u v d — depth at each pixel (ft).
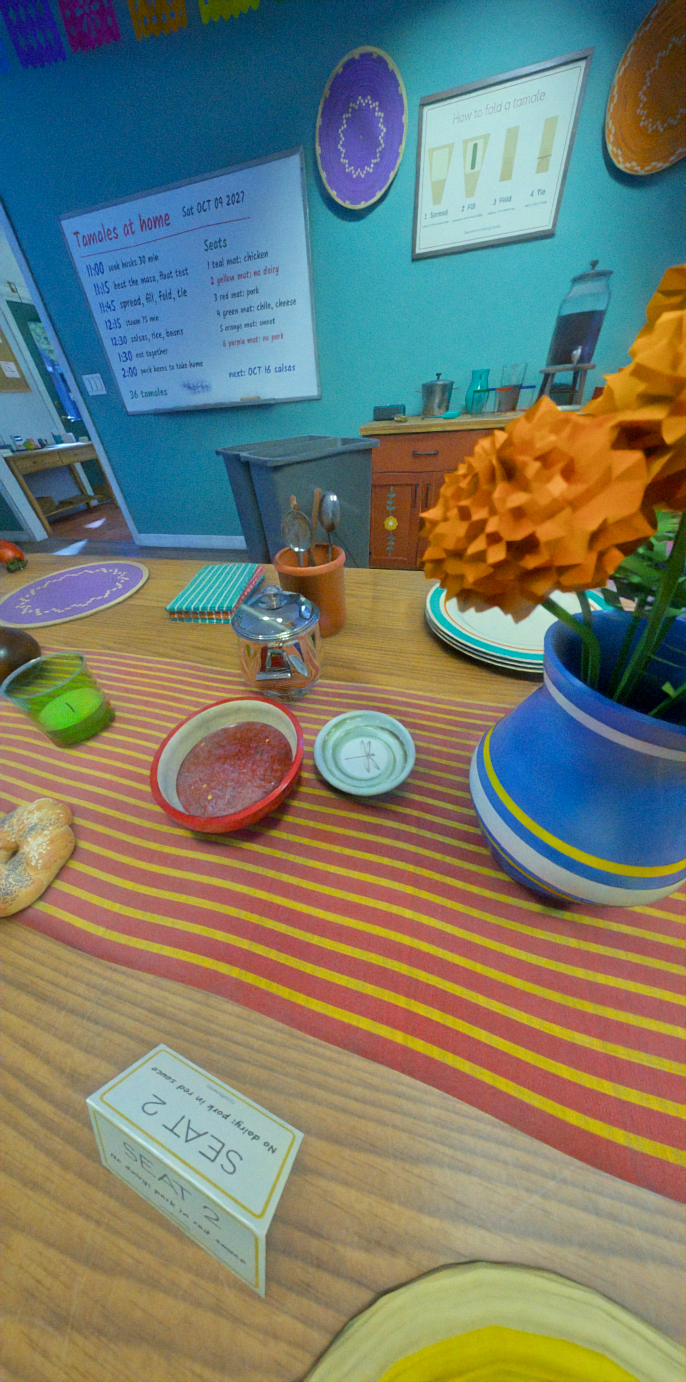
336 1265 0.485
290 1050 0.647
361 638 1.687
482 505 0.285
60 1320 0.469
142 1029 0.683
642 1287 0.459
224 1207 0.436
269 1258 0.493
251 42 4.842
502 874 0.844
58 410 13.911
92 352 7.814
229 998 0.703
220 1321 0.461
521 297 5.595
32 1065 0.656
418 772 1.080
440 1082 0.600
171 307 6.884
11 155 6.204
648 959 0.704
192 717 1.061
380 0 4.404
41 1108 0.614
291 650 1.193
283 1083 0.617
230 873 0.888
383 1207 0.517
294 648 1.195
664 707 0.533
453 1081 0.600
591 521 0.242
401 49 4.569
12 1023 0.703
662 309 0.325
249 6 4.678
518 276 5.471
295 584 1.527
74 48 4.950
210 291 6.571
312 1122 0.582
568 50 4.274
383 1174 0.538
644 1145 0.537
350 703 1.335
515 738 0.680
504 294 5.625
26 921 0.837
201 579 2.141
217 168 5.637
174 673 1.564
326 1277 0.479
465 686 1.374
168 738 0.998
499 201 5.085
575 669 0.681
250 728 1.114
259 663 1.218
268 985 0.715
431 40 4.475
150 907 0.841
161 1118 0.519
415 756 1.126
